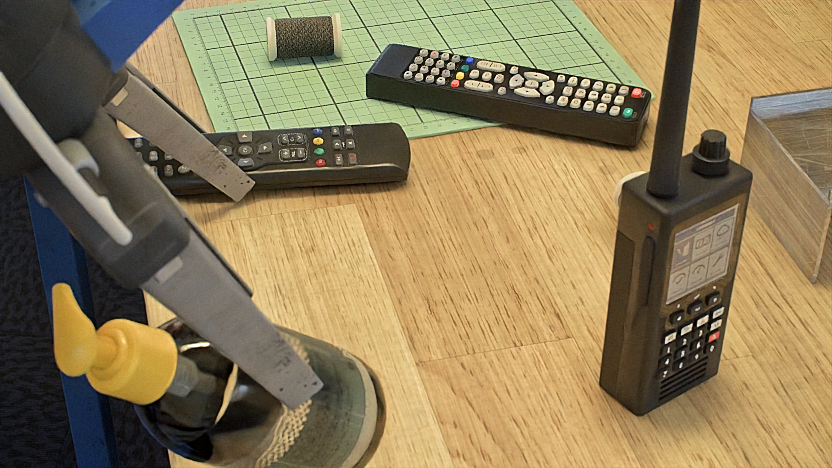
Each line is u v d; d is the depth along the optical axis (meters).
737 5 1.103
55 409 2.026
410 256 0.841
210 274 0.481
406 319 0.794
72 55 0.431
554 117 0.935
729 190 0.676
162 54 1.032
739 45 1.052
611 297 0.713
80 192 0.380
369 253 0.843
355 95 0.983
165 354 0.539
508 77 0.963
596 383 0.754
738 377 0.759
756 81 1.010
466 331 0.787
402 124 0.954
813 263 0.818
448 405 0.739
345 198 0.888
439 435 0.721
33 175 0.439
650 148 0.938
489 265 0.835
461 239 0.855
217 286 0.488
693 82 1.008
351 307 0.802
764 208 0.870
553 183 0.904
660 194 0.664
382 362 0.765
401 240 0.854
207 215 0.872
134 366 0.527
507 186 0.901
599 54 1.033
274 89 0.989
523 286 0.819
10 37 0.398
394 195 0.892
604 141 0.935
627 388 0.730
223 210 0.877
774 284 0.823
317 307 0.802
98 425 1.637
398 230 0.862
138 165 0.442
